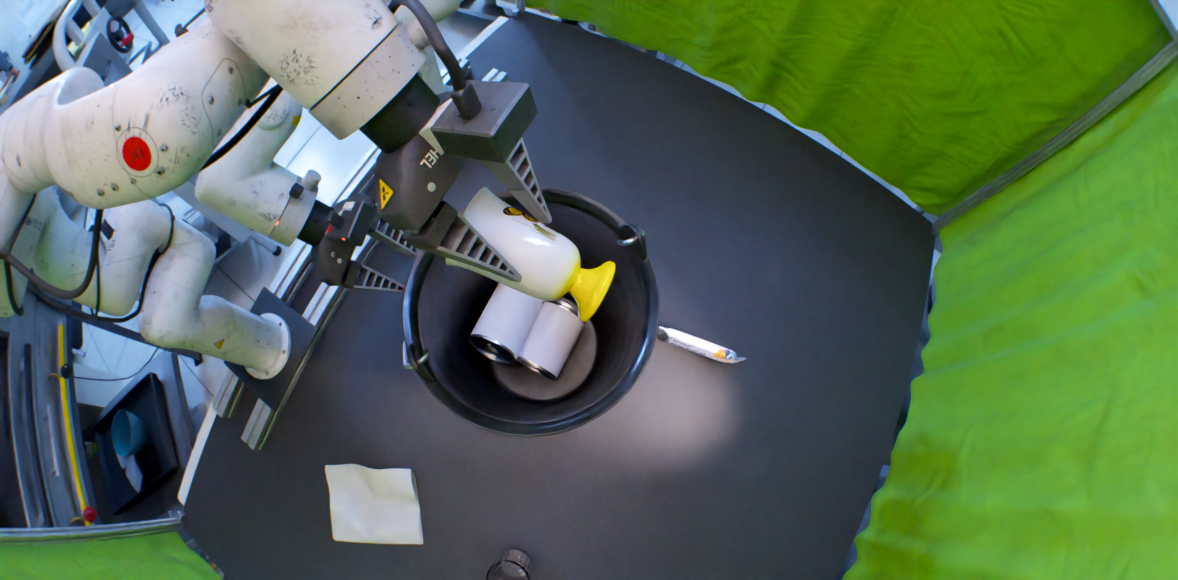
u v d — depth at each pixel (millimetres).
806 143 930
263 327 596
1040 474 390
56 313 517
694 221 842
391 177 229
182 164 132
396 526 638
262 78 179
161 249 367
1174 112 177
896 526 648
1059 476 353
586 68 919
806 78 811
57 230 179
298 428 670
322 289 697
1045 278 512
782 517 720
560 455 713
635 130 883
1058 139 482
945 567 472
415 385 716
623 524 695
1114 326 324
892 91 710
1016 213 630
